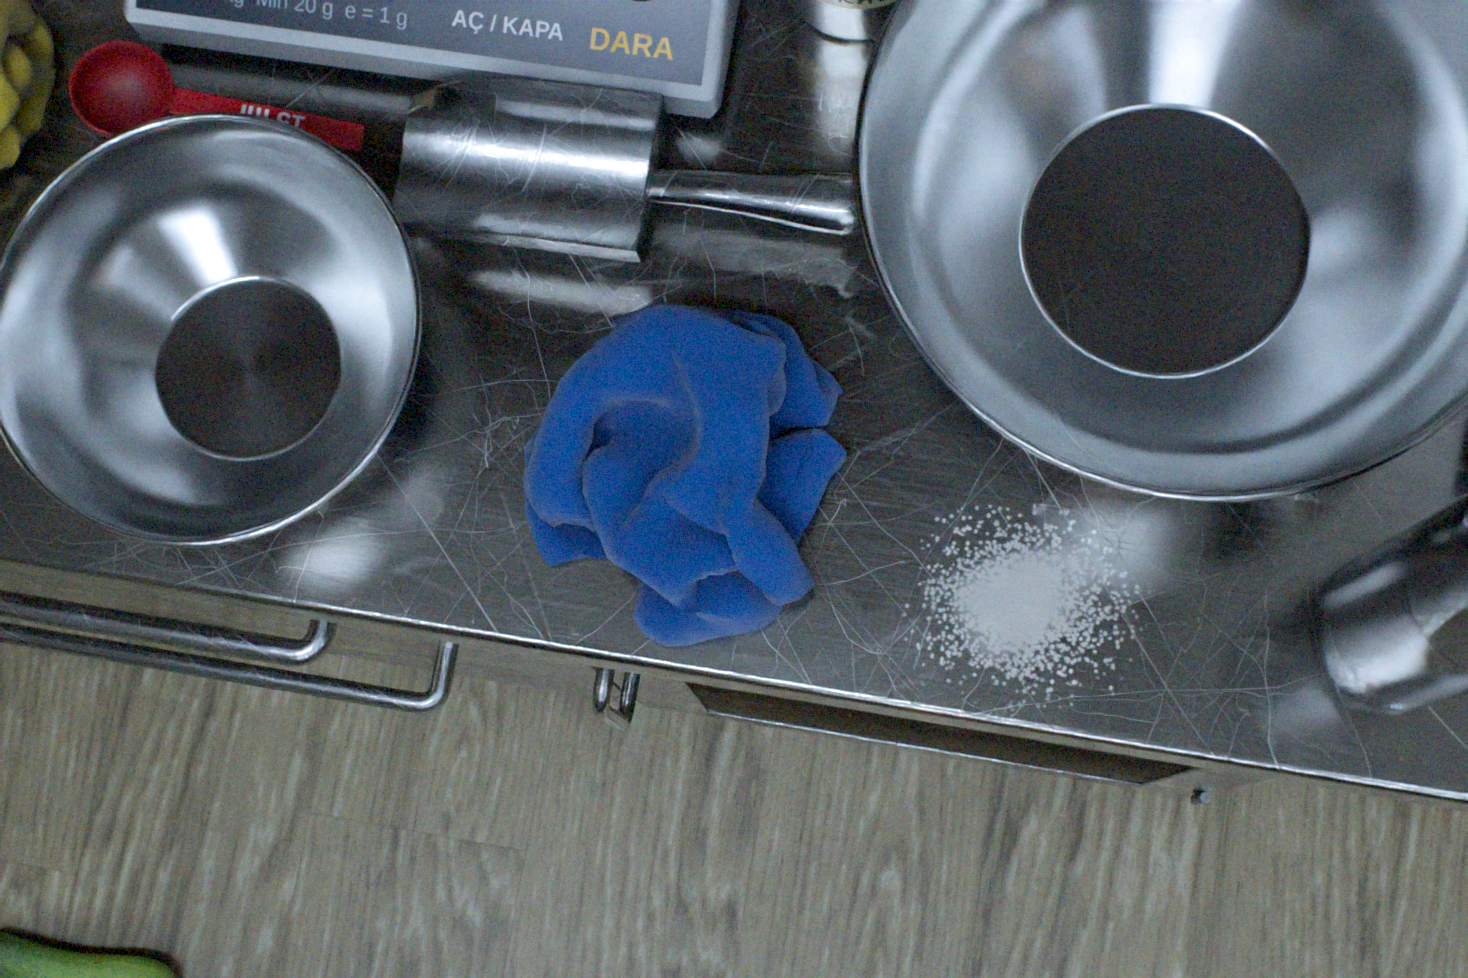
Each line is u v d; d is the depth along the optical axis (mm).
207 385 791
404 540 775
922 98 741
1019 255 777
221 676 1246
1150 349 768
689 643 754
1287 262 771
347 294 783
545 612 766
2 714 1655
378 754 1627
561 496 743
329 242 780
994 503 762
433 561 773
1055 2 759
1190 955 1556
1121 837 1576
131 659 1251
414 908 1603
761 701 1280
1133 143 784
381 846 1614
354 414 772
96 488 747
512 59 773
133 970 1565
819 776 1600
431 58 778
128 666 1655
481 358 786
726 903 1587
